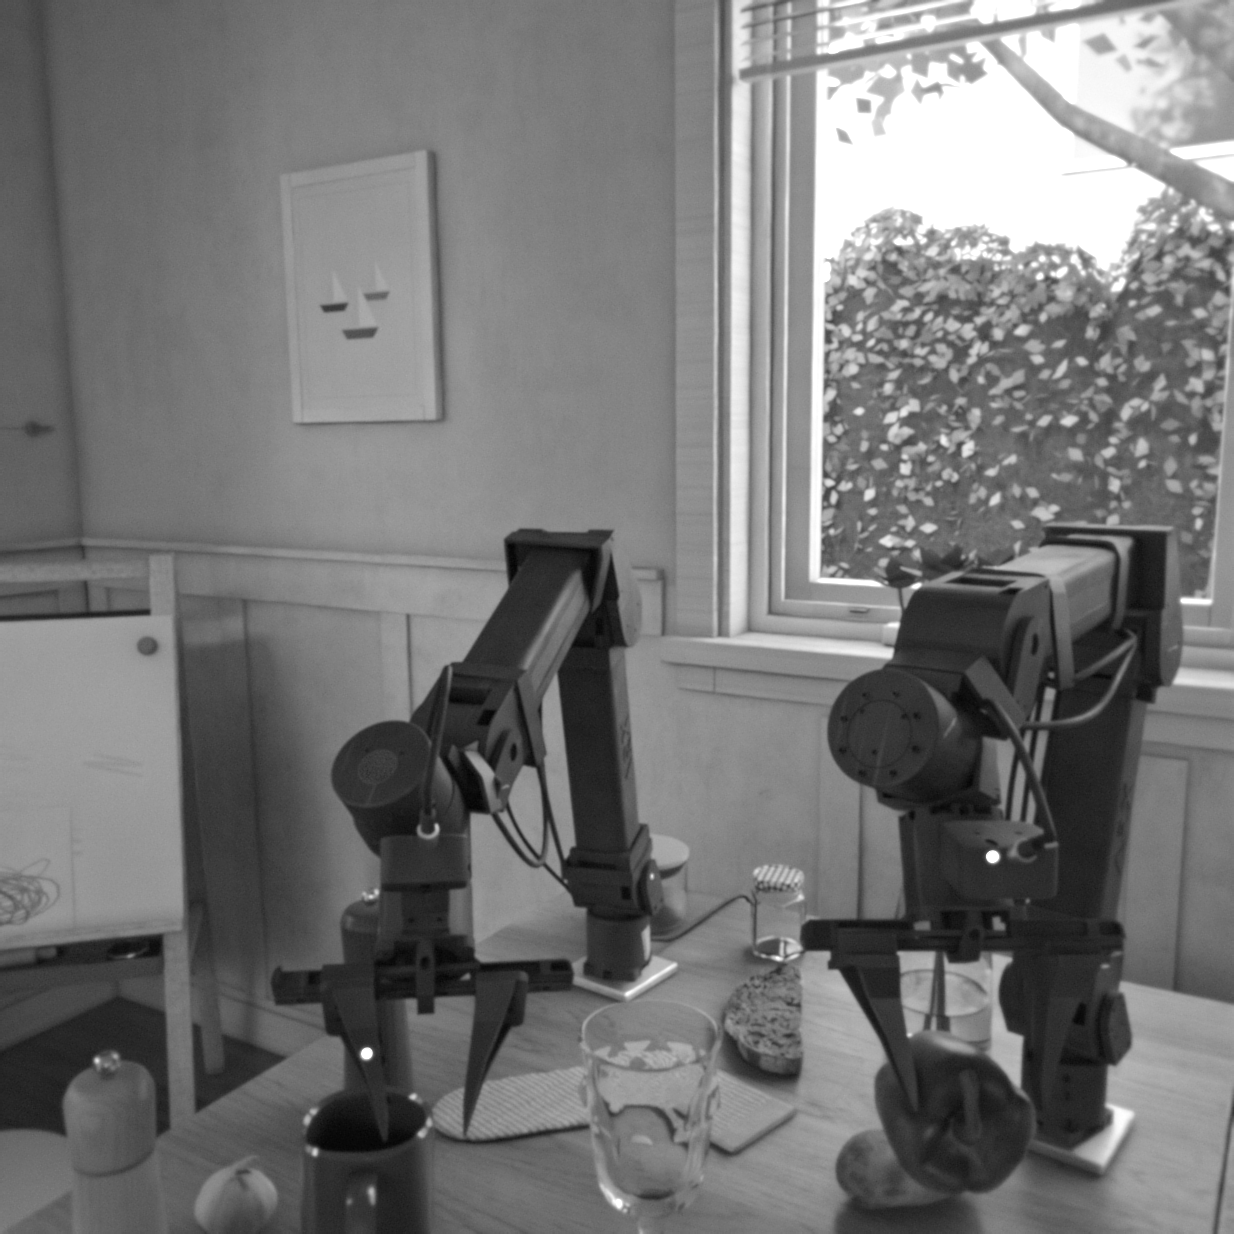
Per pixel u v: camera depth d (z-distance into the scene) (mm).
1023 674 647
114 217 2390
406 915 683
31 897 1857
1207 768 1478
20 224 2411
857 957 605
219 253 2250
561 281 1867
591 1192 822
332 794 2291
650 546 1850
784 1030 1018
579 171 1824
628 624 995
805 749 1759
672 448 1806
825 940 633
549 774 2012
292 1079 972
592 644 1002
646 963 1145
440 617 2089
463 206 1945
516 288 1913
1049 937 631
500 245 1917
